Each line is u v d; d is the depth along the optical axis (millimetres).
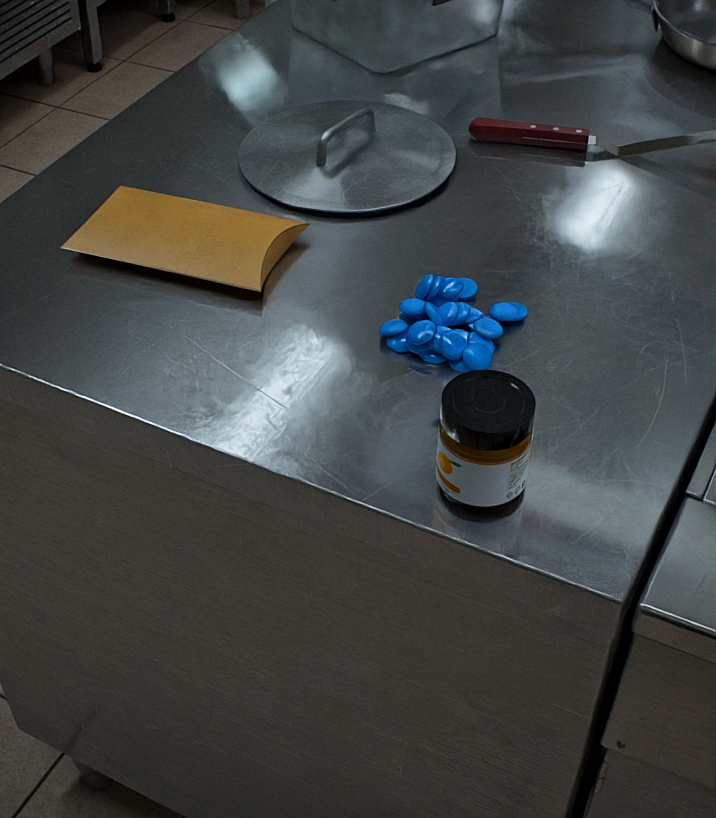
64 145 3030
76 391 1011
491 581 901
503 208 1216
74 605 1267
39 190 1245
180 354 1046
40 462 1113
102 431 1022
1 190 2875
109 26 3565
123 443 1018
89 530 1149
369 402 1001
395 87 1409
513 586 892
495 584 901
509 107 1374
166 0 3521
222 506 1014
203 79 1426
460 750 1083
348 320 1081
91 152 1302
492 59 1466
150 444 1000
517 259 1151
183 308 1094
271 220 1159
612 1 1608
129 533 1116
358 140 1287
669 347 1055
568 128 1298
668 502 920
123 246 1131
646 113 1370
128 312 1090
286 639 1101
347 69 1443
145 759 1444
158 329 1072
